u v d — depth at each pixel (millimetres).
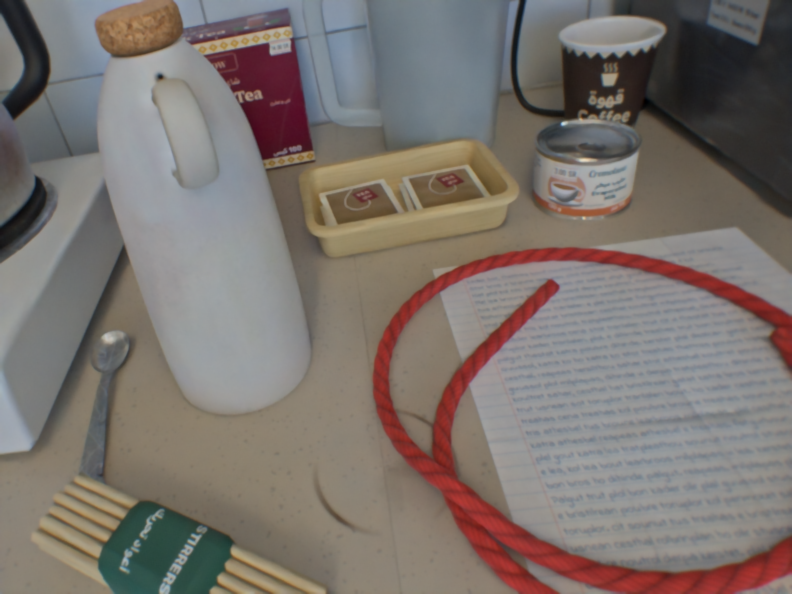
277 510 293
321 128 675
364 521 280
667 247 401
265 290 311
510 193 427
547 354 343
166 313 311
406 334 378
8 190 411
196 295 297
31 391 341
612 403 309
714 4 439
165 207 272
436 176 493
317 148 633
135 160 264
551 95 638
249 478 311
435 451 294
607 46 474
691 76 481
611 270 392
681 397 304
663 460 278
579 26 534
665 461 278
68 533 272
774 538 242
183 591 238
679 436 287
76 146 703
